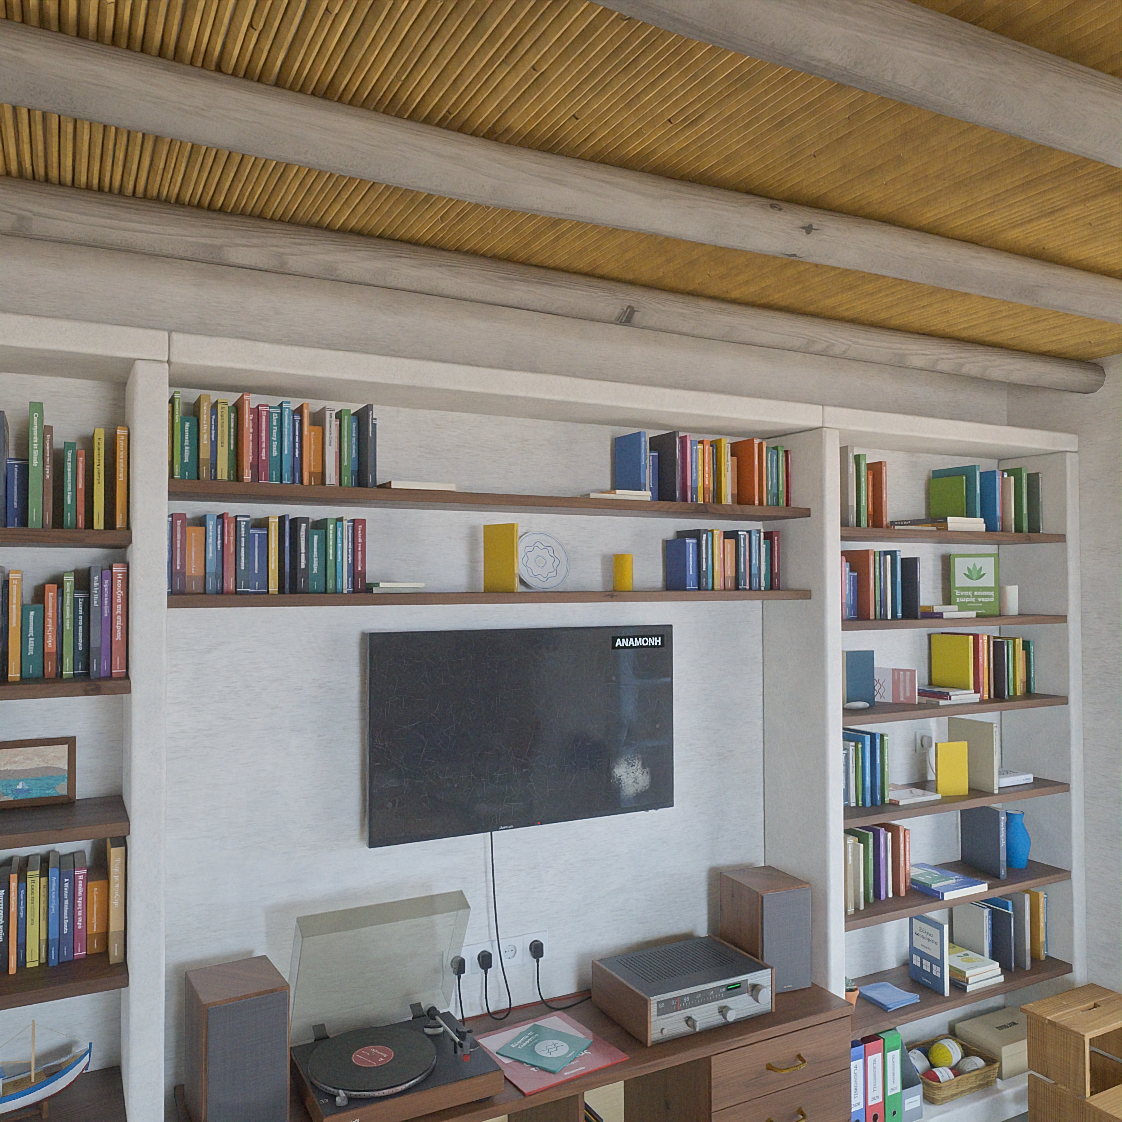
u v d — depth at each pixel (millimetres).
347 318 2530
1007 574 3687
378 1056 2231
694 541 2880
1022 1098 3279
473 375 2369
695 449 2858
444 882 2623
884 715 3022
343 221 2146
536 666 2684
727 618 3101
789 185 1934
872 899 3109
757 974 2619
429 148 1605
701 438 3068
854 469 3067
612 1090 2838
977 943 3423
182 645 2319
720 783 3073
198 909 2323
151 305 2303
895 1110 3016
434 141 1609
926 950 3252
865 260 2078
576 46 1433
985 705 3247
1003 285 2263
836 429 2939
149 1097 1986
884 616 3201
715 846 3058
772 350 3216
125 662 2064
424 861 2597
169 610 2307
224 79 1451
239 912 2368
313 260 2107
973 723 3368
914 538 3130
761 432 3031
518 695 2656
